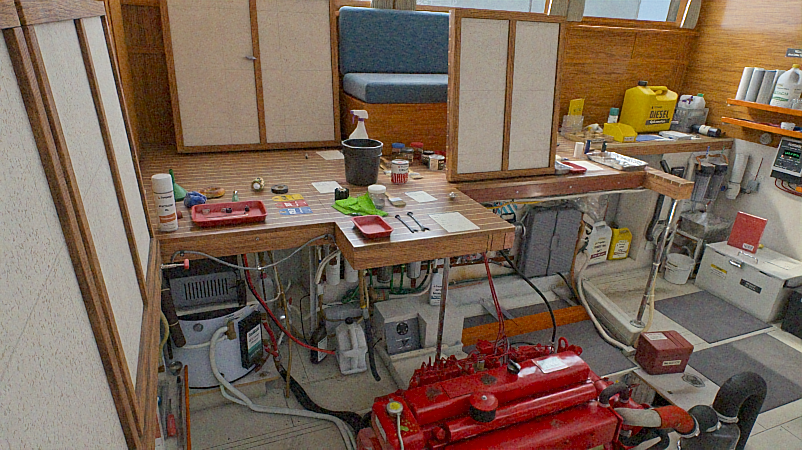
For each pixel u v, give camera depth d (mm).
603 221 4017
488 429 1972
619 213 4261
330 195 2260
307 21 2843
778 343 3278
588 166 2966
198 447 2269
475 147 2527
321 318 3155
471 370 2221
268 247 1912
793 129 3551
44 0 747
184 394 1927
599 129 4048
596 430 2089
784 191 3742
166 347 2396
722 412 2251
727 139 4012
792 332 3390
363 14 3070
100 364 766
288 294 3538
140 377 1027
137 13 2696
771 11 3692
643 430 2266
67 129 806
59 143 702
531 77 2552
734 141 4045
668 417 2096
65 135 787
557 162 2869
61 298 633
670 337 2947
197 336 2329
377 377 2322
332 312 3071
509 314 3379
